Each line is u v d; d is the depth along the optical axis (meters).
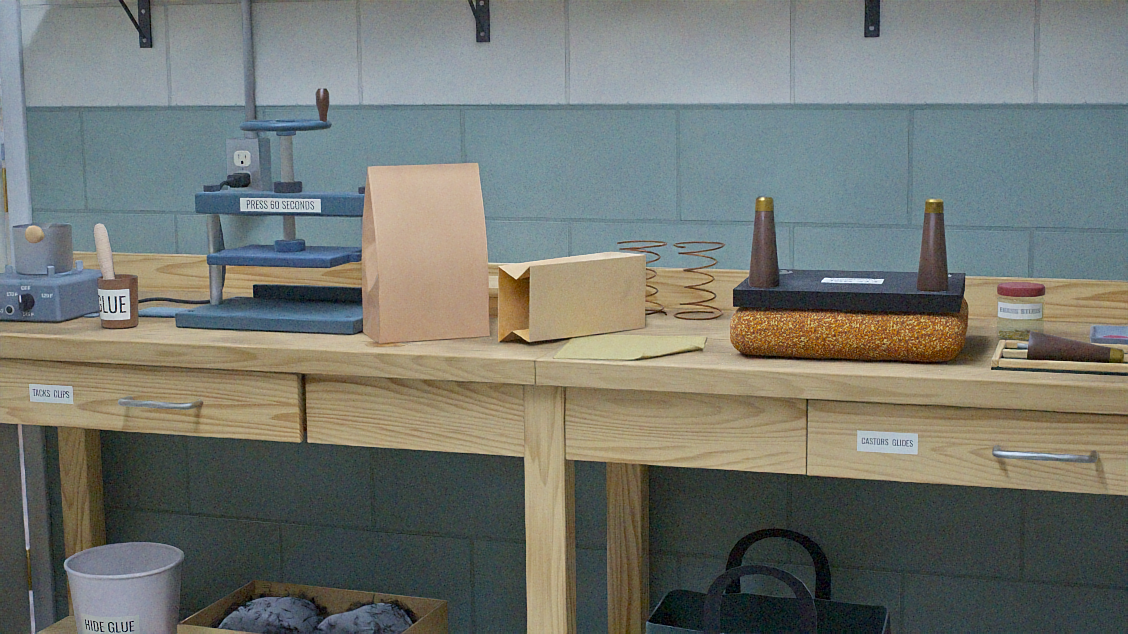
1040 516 2.910
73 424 2.830
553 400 2.572
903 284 2.526
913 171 2.889
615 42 3.016
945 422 2.382
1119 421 2.308
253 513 3.388
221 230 3.117
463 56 3.108
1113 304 2.786
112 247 3.397
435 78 3.131
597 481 3.151
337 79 3.191
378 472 3.288
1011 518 2.926
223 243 3.116
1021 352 2.466
